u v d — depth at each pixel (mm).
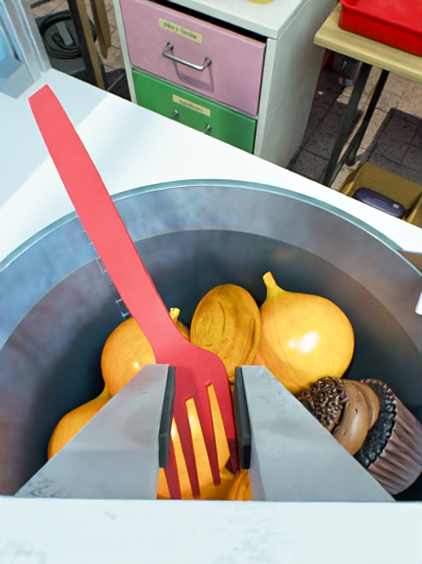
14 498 57
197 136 645
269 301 337
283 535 52
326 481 87
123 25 1083
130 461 91
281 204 313
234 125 1151
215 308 331
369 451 268
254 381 125
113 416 107
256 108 1068
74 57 1410
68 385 384
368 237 296
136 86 1229
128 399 115
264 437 100
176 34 1016
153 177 613
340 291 336
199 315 346
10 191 605
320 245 321
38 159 629
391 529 53
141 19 1034
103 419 106
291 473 89
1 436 308
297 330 304
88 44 1299
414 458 277
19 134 649
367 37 838
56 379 366
